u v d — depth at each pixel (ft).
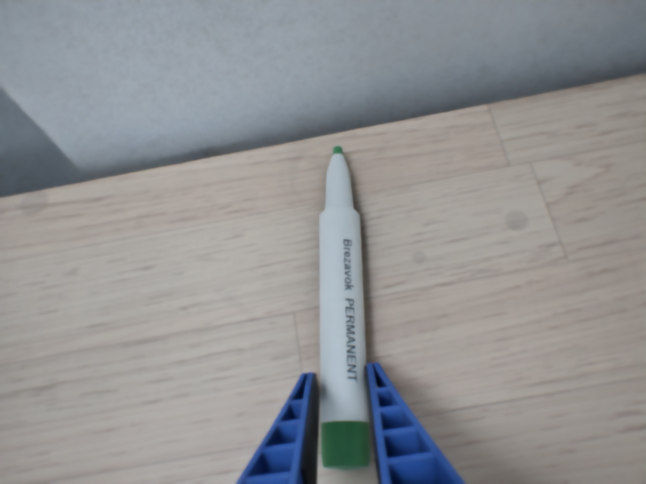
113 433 0.646
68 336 0.706
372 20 0.711
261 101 0.816
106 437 0.645
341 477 0.599
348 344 0.610
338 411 0.579
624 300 0.648
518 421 0.604
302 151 0.790
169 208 0.773
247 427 0.633
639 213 0.693
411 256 0.702
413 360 0.645
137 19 0.656
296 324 0.679
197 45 0.704
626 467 0.573
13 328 0.719
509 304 0.661
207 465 0.619
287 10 0.677
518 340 0.642
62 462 0.638
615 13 0.766
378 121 0.901
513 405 0.611
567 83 0.888
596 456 0.581
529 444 0.593
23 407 0.672
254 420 0.635
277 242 0.731
